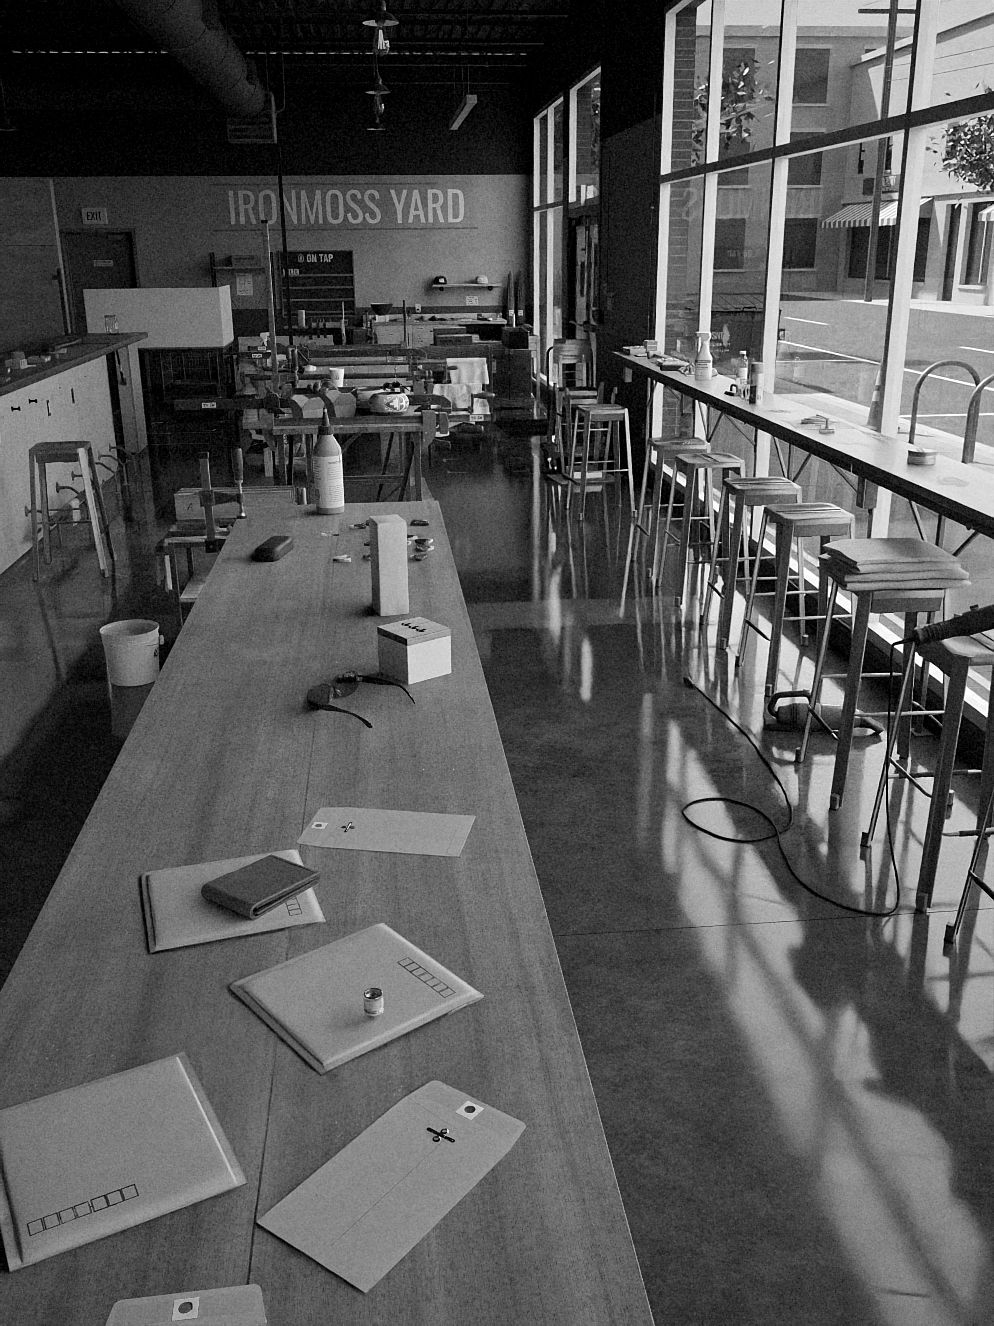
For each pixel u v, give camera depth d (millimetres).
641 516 7289
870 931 3383
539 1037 1233
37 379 7764
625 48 9882
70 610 6482
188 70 9520
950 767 3375
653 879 3672
